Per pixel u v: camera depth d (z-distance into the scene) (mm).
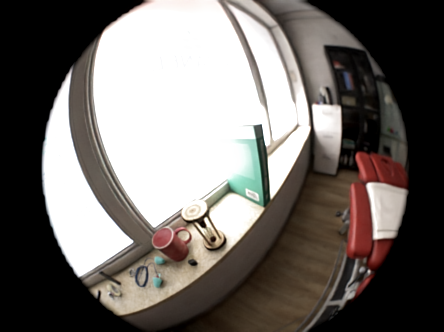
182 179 403
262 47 648
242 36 430
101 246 163
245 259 474
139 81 222
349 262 227
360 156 466
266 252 713
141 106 256
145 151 297
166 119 325
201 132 428
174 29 197
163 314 135
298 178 990
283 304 305
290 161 634
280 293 405
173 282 193
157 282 171
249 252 483
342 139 1077
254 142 300
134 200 283
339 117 863
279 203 636
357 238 156
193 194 445
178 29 208
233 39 420
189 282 197
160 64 246
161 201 353
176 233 283
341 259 370
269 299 388
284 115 1032
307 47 787
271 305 333
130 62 167
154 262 254
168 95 307
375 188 218
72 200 101
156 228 332
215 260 260
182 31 225
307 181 1397
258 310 321
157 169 333
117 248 215
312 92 1280
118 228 234
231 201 481
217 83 431
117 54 111
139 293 123
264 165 338
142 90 241
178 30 211
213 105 442
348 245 181
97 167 171
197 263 253
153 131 303
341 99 817
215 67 402
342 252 416
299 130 1196
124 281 143
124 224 233
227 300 452
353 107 716
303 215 976
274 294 415
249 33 501
